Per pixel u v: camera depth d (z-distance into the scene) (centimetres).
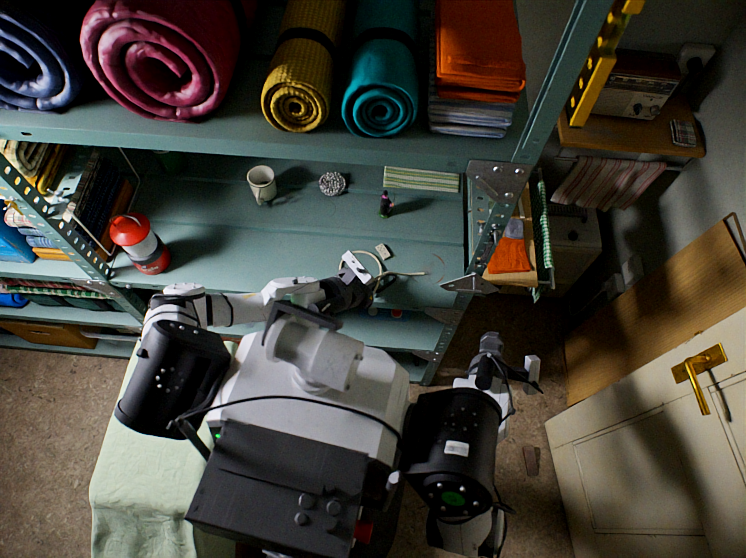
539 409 197.0
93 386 197.1
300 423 62.1
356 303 119.7
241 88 83.8
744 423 93.5
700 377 104.3
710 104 137.0
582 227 185.2
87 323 164.8
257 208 143.6
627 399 133.2
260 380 65.4
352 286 119.1
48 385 196.7
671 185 153.8
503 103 74.2
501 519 80.0
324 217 142.6
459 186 149.2
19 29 66.9
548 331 213.3
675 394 112.9
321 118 75.9
